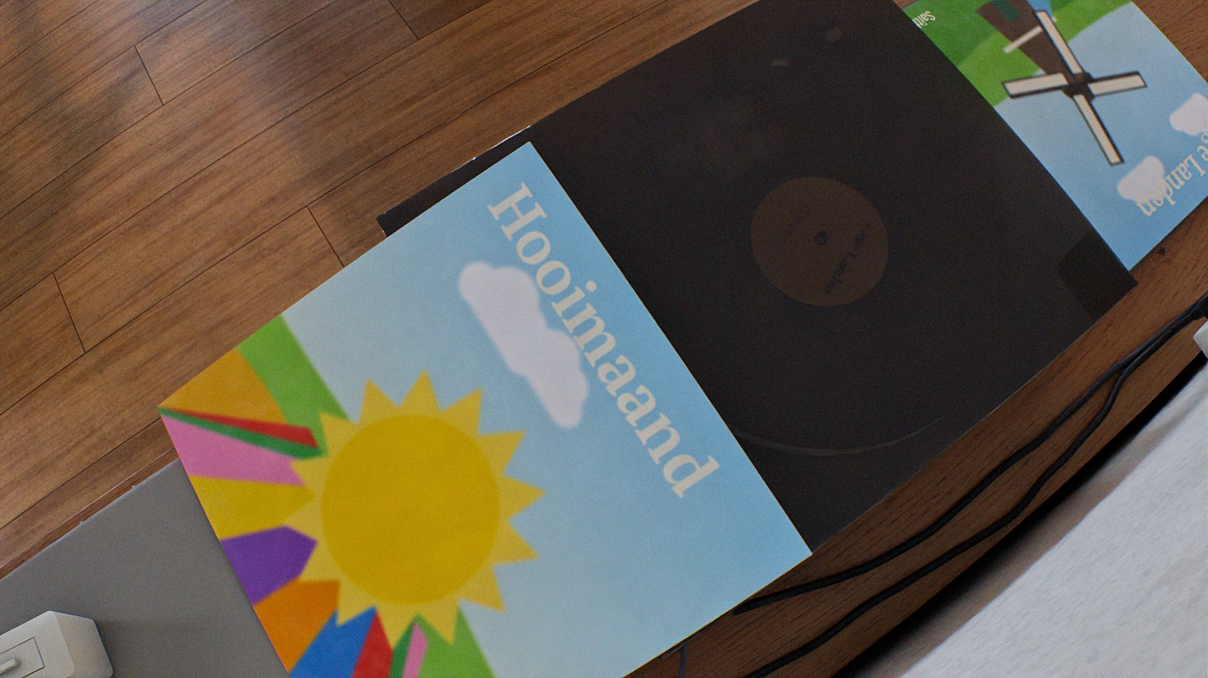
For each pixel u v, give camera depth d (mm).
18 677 533
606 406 594
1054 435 722
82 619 585
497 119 1719
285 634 596
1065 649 360
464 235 634
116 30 1827
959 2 850
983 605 581
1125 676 278
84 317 1618
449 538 592
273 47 1790
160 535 622
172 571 614
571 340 606
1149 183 786
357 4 1816
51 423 1555
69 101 1773
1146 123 807
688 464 577
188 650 596
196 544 620
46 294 1635
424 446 608
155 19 1830
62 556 617
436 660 577
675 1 1798
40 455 1536
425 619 583
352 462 613
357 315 635
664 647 556
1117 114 810
